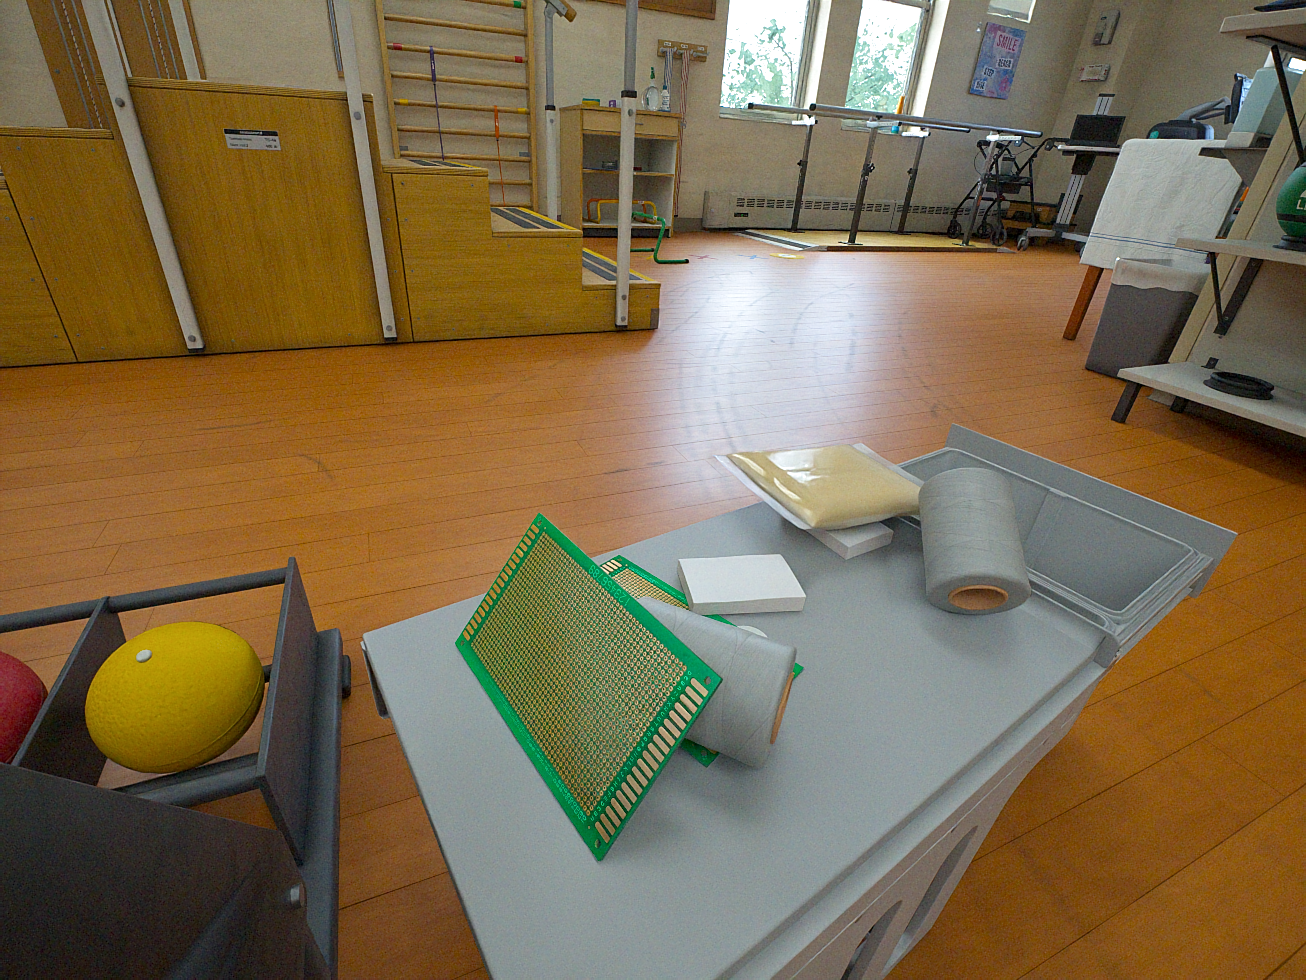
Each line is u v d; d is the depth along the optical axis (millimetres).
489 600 334
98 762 461
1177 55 5072
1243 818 544
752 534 459
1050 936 451
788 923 229
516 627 313
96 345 1431
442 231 1610
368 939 427
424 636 344
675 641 253
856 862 248
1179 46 5049
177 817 202
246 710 460
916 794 273
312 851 438
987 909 467
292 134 1390
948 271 3648
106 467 1001
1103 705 658
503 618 322
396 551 840
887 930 330
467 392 1397
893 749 294
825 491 425
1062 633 378
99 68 3109
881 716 312
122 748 411
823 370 1700
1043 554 595
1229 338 1456
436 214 1586
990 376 1743
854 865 248
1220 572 904
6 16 2903
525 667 299
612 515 955
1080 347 2126
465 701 305
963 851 366
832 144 4956
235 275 1476
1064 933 453
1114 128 4719
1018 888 482
